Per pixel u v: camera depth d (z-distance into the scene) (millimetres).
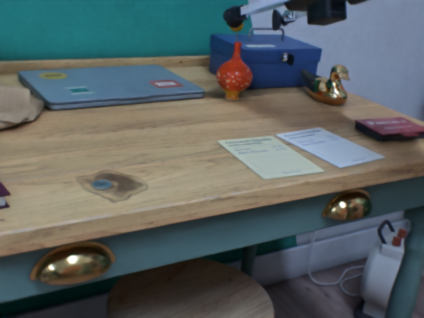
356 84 1678
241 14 954
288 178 779
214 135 913
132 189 701
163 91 1060
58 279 634
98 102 986
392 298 1121
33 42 1161
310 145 905
